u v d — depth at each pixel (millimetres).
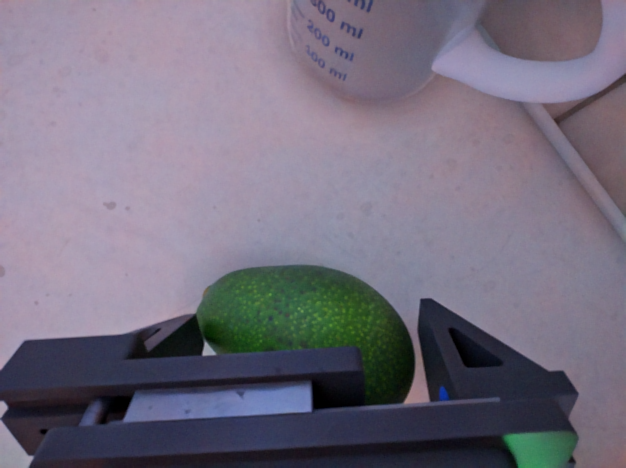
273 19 212
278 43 210
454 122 214
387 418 79
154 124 194
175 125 195
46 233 180
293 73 208
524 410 78
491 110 219
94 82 194
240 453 76
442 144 211
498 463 74
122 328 177
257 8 211
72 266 179
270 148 199
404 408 81
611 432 197
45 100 190
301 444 76
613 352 204
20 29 194
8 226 178
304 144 202
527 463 80
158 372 93
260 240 191
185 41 203
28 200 181
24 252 177
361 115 208
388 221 201
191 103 198
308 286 140
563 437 75
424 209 204
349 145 205
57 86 191
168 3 206
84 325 175
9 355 170
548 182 215
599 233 214
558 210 213
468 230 205
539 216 211
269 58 207
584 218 215
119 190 187
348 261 195
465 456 75
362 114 209
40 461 76
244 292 147
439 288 198
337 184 201
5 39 192
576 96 141
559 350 200
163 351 118
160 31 203
